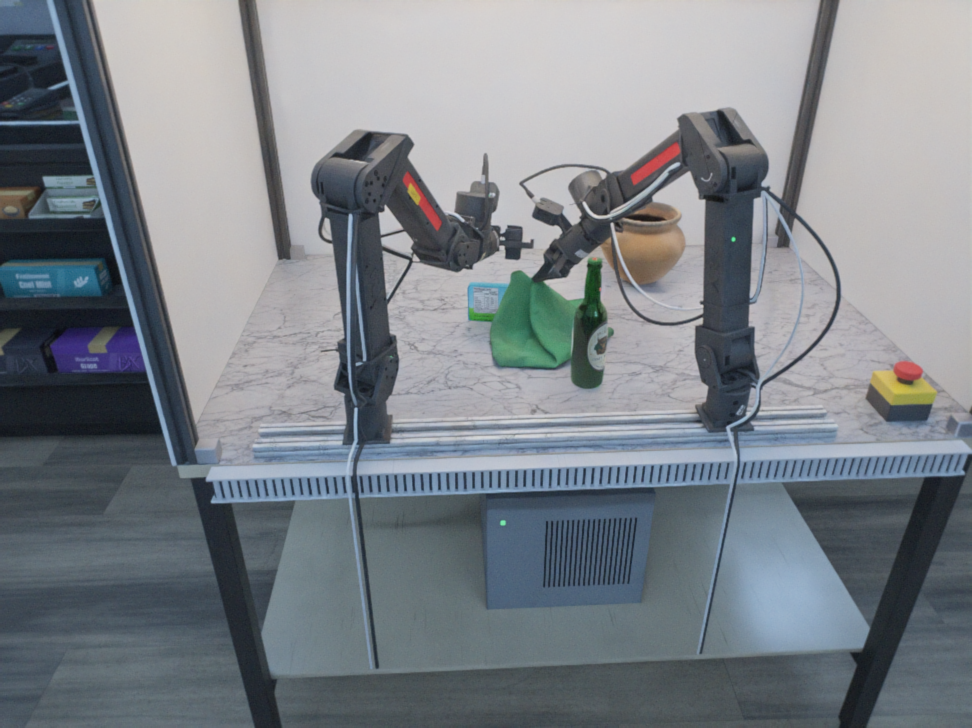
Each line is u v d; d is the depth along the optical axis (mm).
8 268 2015
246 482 1078
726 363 1084
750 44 1603
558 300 1461
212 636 1758
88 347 2107
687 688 1629
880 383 1183
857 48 1482
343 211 928
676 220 1529
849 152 1524
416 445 1112
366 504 1810
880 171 1416
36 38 3838
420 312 1519
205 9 1287
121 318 2196
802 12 1577
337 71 1590
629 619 1504
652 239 1526
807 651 1439
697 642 1455
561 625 1493
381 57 1581
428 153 1685
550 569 1479
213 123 1311
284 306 1548
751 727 1549
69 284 2034
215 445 1088
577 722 1562
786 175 1746
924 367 1301
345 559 1653
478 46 1579
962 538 2020
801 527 1730
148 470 2300
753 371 1110
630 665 1681
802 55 1620
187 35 1193
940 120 1239
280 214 1708
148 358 1002
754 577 1599
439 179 1716
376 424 1091
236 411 1212
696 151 1003
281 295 1594
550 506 1399
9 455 2371
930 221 1273
